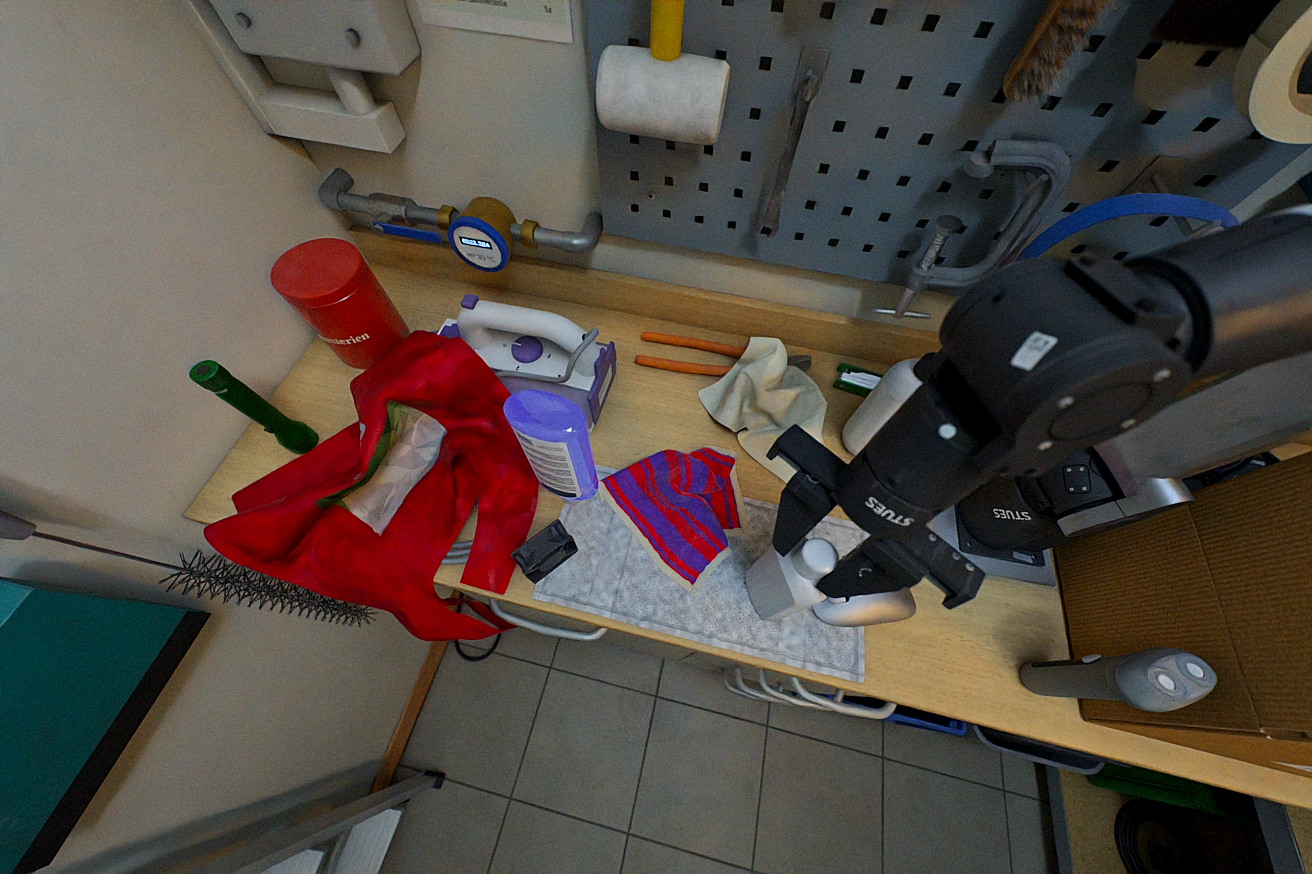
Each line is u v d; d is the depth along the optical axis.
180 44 0.441
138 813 0.562
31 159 0.365
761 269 0.584
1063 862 1.028
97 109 0.395
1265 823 0.727
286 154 0.563
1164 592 0.403
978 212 0.446
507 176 0.553
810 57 0.371
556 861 1.072
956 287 0.479
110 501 0.465
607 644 1.287
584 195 0.551
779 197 0.444
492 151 0.529
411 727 1.180
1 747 0.375
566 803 1.122
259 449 0.573
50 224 0.383
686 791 1.137
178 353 0.496
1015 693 0.464
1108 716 0.427
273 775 0.769
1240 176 0.375
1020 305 0.192
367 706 0.997
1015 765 1.174
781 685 1.001
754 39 0.371
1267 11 0.271
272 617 0.695
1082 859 1.012
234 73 0.478
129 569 0.495
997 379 0.195
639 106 0.362
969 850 1.094
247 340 0.566
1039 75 0.324
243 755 0.699
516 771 1.149
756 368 0.555
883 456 0.257
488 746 1.172
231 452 0.571
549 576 0.505
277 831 0.808
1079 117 0.366
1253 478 0.358
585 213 0.573
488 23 0.419
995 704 0.459
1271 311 0.166
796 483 0.318
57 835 0.446
